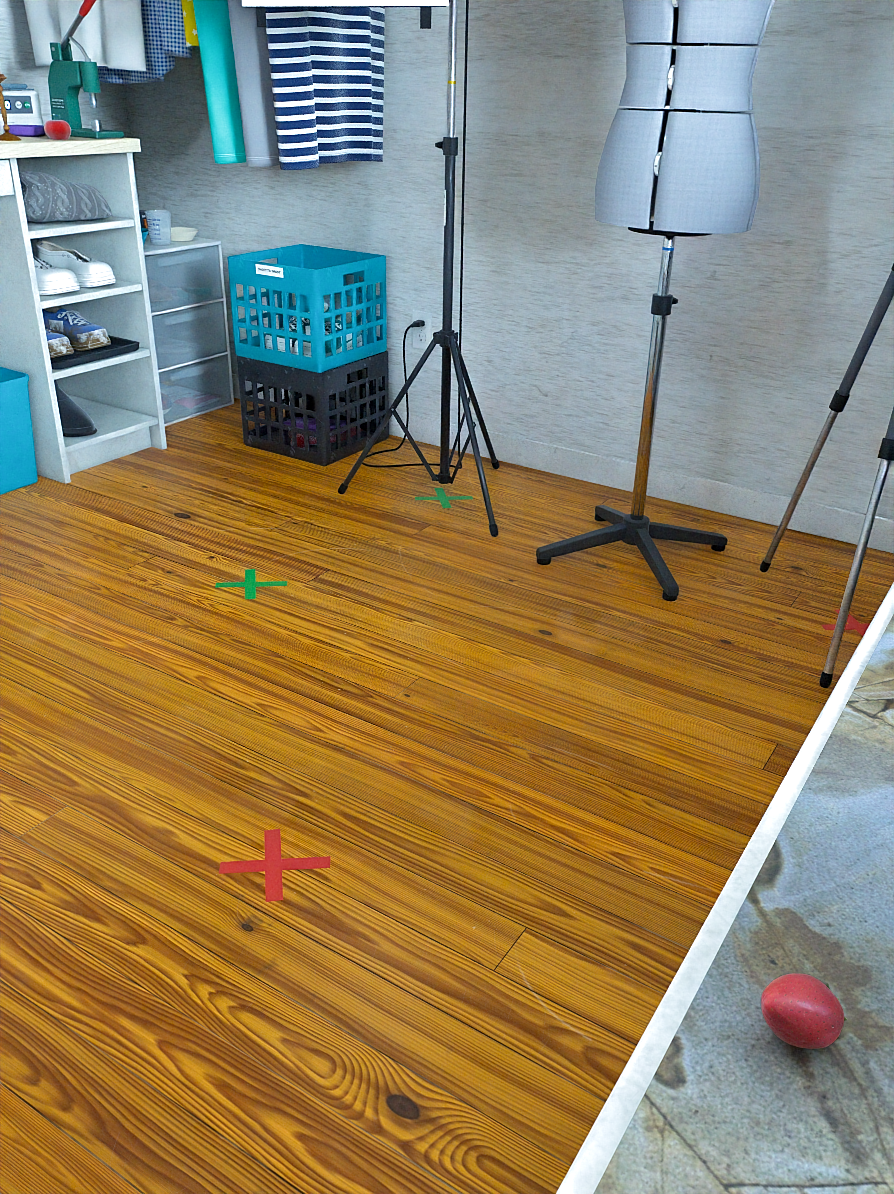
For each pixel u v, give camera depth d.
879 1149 0.291
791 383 2.484
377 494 2.761
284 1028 1.216
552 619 2.149
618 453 2.813
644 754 1.727
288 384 2.892
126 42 2.660
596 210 2.104
